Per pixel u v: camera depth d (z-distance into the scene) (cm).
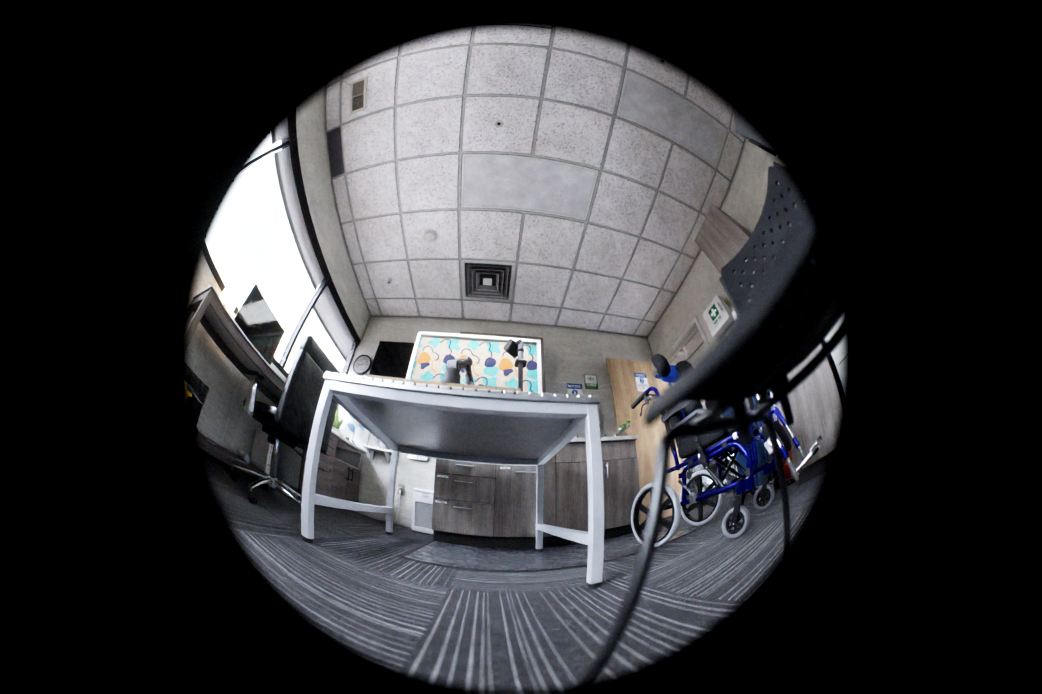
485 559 104.8
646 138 121.7
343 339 260.6
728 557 32.8
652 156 136.2
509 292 294.8
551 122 126.7
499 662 14.5
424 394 86.2
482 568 84.7
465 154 154.5
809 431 45.3
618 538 145.7
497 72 82.3
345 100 68.9
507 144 147.5
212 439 45.4
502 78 88.3
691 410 104.1
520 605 43.2
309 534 47.0
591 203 194.1
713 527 77.7
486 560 102.5
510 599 48.0
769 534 26.6
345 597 23.2
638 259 240.9
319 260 175.2
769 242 27.3
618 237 221.5
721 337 13.9
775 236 24.3
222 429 58.7
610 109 105.4
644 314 312.8
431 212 203.0
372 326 313.0
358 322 287.2
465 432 122.8
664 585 37.0
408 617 26.0
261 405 70.6
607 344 335.8
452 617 31.5
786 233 19.8
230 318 49.1
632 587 14.7
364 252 231.9
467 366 144.2
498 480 174.7
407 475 218.3
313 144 87.1
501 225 220.1
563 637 23.1
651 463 230.3
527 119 125.5
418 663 10.1
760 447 95.3
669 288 269.0
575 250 241.4
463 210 204.7
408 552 90.8
